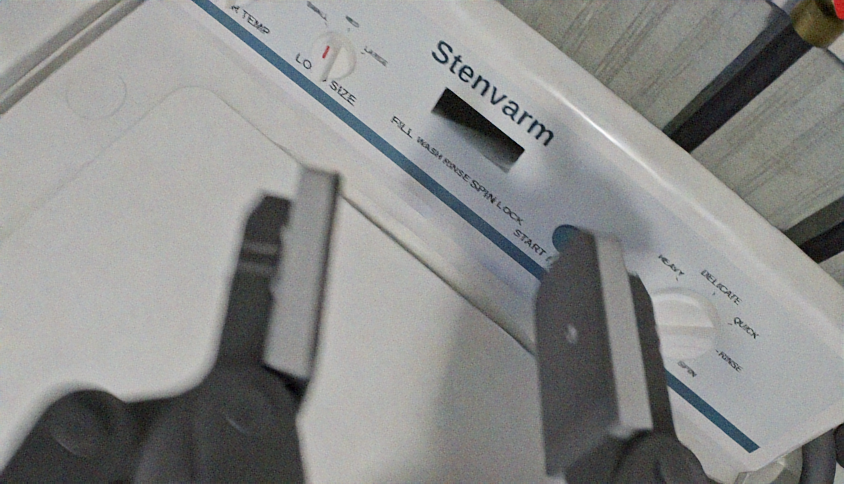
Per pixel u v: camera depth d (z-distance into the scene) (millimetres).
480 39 512
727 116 521
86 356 516
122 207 563
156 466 83
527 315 621
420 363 576
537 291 138
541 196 554
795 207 624
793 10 429
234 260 103
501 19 518
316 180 111
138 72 616
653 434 107
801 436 554
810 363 516
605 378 105
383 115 584
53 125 579
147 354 528
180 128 600
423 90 554
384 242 607
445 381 576
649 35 594
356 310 580
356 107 592
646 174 506
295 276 100
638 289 124
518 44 513
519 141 538
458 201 593
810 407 534
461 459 556
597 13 611
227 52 635
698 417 593
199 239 570
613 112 511
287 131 630
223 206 584
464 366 584
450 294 604
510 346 600
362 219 610
